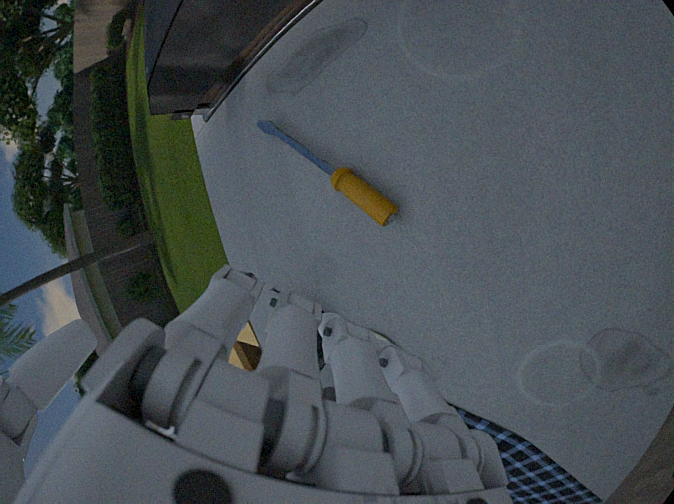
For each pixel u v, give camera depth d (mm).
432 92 170
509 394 197
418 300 243
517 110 134
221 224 481
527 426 187
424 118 183
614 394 117
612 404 118
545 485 171
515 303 177
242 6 174
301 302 81
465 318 213
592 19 65
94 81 4595
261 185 352
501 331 191
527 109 129
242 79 310
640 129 74
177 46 195
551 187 136
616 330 116
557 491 158
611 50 66
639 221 92
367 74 198
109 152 5169
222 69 277
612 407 117
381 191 233
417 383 63
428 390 61
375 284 273
